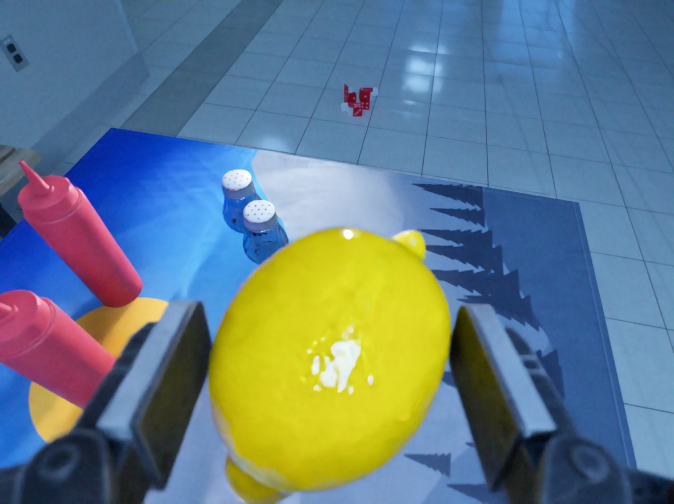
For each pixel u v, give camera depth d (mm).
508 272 523
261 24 2686
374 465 88
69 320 311
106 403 73
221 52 2422
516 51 2561
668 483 63
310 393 78
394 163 1818
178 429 83
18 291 286
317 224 565
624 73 2434
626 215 1659
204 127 1942
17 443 377
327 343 80
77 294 481
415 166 1809
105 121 1950
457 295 498
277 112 2040
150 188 599
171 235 544
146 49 2421
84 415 70
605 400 422
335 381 78
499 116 2085
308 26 2687
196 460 374
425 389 89
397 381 82
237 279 503
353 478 88
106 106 1953
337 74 2299
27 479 56
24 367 285
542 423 68
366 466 86
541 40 2679
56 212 347
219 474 368
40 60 1566
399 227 566
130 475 66
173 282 497
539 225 578
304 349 79
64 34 1651
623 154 1920
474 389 88
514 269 527
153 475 73
